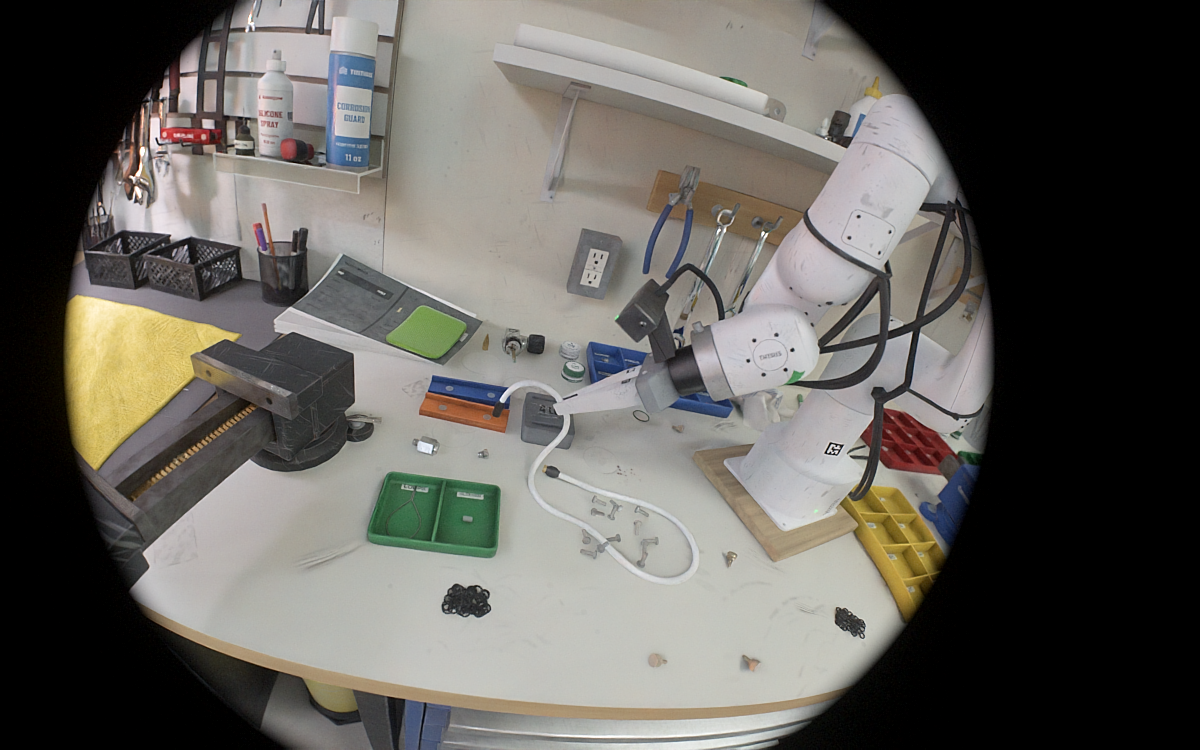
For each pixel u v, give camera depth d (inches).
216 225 28.84
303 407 14.78
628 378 17.16
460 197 27.64
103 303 23.48
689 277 30.11
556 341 32.97
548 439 21.74
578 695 12.00
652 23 21.78
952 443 32.73
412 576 14.43
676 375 15.66
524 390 26.10
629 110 24.01
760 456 20.63
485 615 13.77
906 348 14.79
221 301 27.19
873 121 10.91
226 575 12.61
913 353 13.75
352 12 21.14
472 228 28.74
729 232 28.22
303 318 26.05
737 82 16.74
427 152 26.15
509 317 32.33
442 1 21.48
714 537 18.85
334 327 25.96
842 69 22.00
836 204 11.81
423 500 17.25
